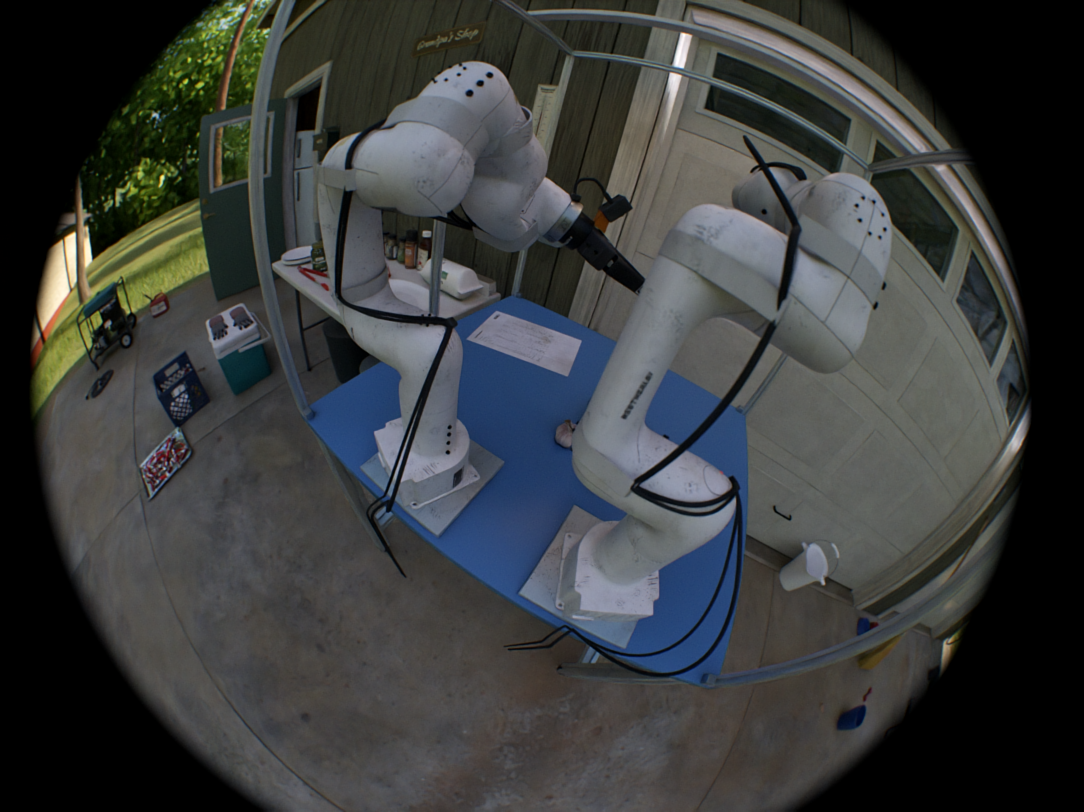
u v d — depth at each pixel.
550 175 0.961
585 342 0.954
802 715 0.435
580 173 0.906
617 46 0.551
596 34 0.544
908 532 0.656
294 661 0.572
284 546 0.903
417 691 0.662
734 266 0.151
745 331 0.989
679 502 0.216
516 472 0.547
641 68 0.565
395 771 0.359
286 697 0.435
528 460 0.573
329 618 0.767
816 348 0.145
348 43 0.850
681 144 0.770
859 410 0.788
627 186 0.838
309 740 0.329
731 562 0.459
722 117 0.627
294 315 2.087
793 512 1.160
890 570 0.750
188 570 0.572
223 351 1.164
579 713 0.683
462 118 0.165
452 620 0.913
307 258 1.214
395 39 0.782
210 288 2.171
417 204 0.191
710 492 0.223
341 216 0.207
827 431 0.916
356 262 0.287
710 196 0.821
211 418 1.173
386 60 0.886
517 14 0.324
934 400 0.477
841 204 0.103
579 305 1.163
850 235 0.104
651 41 0.479
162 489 0.730
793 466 1.080
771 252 0.140
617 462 0.240
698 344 1.123
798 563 1.085
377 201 0.199
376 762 0.367
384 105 1.071
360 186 0.189
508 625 0.941
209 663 0.334
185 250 3.033
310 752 0.283
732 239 0.149
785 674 0.165
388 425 0.454
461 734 0.561
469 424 0.608
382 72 0.943
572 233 0.406
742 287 0.151
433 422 0.376
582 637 0.300
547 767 0.482
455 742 0.529
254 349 1.371
